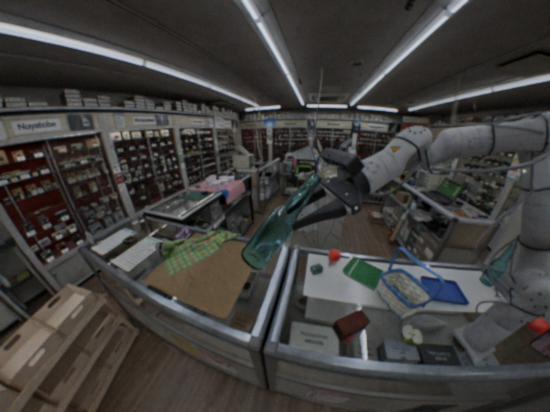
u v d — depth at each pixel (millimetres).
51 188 1187
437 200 1482
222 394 798
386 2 636
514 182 1411
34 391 351
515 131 164
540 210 173
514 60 712
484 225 1032
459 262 1265
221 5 755
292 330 617
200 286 664
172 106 2683
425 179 1990
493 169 162
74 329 609
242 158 2947
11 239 925
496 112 1808
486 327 281
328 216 295
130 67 1314
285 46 1326
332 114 4711
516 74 750
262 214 3281
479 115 2198
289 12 854
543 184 168
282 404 752
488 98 1511
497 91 1230
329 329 607
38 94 998
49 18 425
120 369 822
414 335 381
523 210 211
